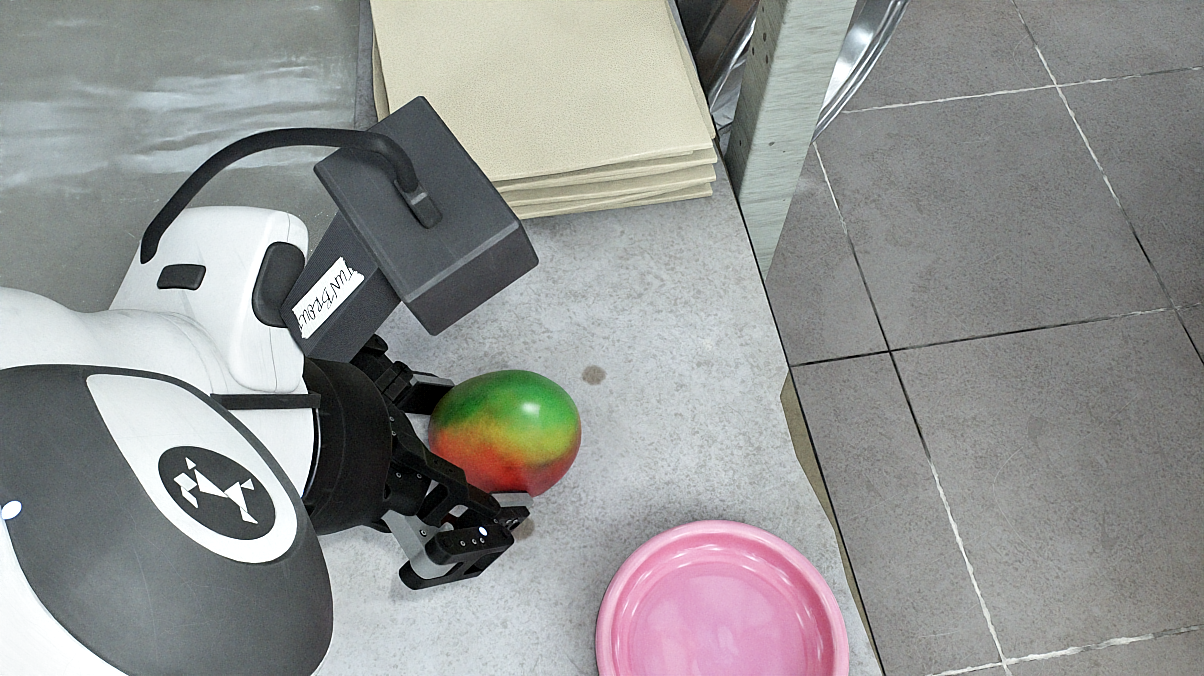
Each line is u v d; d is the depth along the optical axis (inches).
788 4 21.70
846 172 62.32
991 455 53.55
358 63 28.47
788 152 26.09
